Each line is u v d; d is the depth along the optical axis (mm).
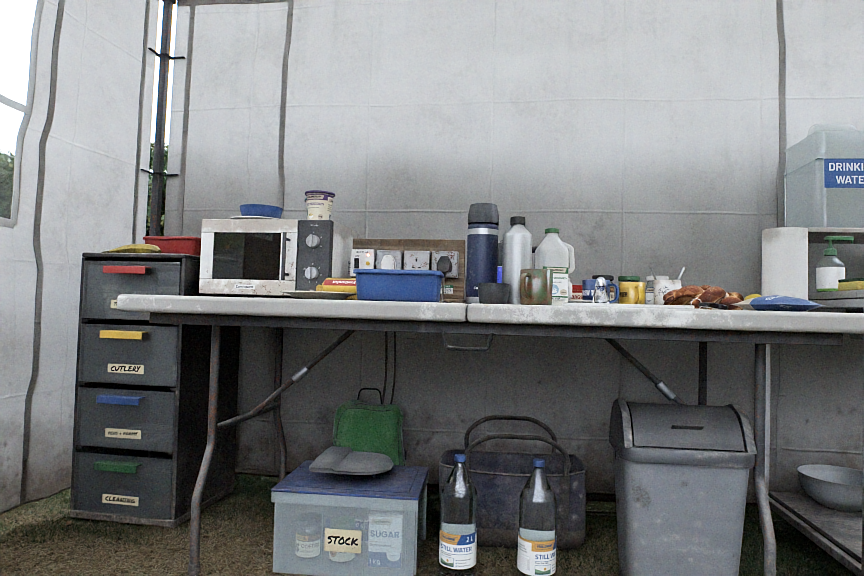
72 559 1549
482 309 1337
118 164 2155
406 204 2238
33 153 1801
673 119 2106
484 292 1484
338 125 2267
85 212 2016
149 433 1952
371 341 2238
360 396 2232
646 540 1393
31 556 1562
